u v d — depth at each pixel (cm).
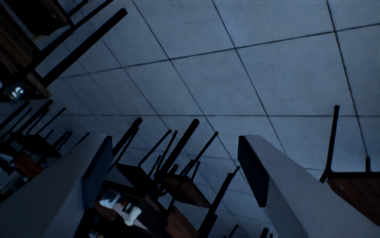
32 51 137.0
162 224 199.5
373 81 144.4
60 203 6.8
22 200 6.9
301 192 7.4
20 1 157.1
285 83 171.5
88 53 250.5
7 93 146.1
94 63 257.4
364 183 129.3
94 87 289.4
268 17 146.9
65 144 480.0
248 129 219.4
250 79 182.5
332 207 6.8
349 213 6.6
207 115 231.7
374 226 6.2
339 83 154.3
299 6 135.5
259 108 197.3
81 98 322.5
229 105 210.1
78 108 346.5
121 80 256.0
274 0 139.2
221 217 376.7
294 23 142.6
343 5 126.1
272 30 151.0
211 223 371.9
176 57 200.7
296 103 178.5
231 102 206.7
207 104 221.6
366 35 130.4
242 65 177.5
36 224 6.1
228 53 176.0
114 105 296.4
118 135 346.8
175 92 230.3
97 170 9.0
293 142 205.4
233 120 220.3
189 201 252.4
